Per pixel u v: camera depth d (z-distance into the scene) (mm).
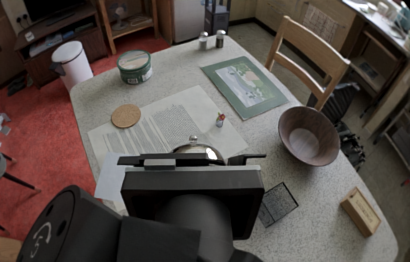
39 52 1602
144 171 169
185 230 53
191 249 52
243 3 2024
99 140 706
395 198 1284
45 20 1629
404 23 921
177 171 167
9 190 1387
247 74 841
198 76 840
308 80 993
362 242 515
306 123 698
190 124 729
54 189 1402
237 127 722
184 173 166
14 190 1389
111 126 732
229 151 680
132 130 722
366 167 1436
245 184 154
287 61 1052
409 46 859
